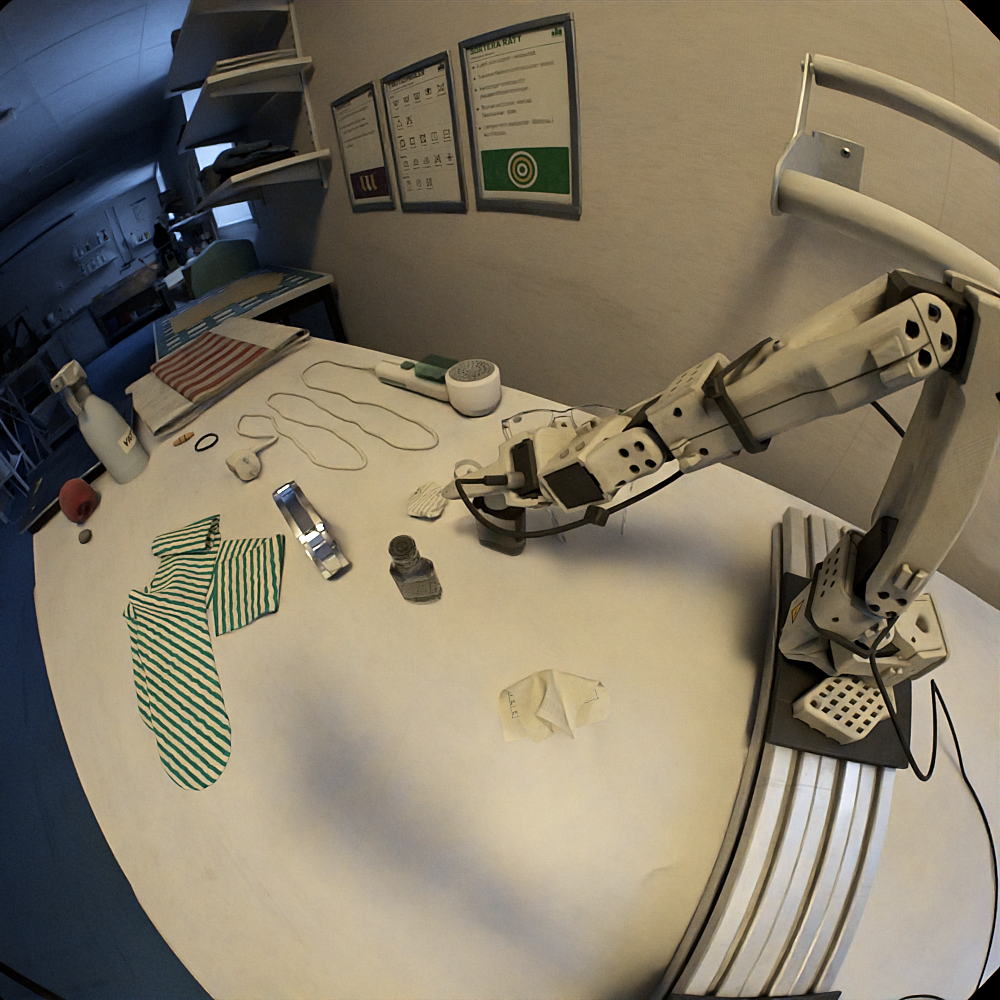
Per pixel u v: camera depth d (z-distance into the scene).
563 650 0.290
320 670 0.292
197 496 0.448
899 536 0.103
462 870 0.190
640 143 0.339
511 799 0.221
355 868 0.190
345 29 0.420
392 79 0.474
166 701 0.265
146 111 1.354
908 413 0.282
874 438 0.333
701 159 0.304
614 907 0.162
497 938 0.155
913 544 0.096
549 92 0.354
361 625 0.318
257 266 1.575
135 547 0.399
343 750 0.249
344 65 0.505
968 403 0.062
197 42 0.414
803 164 0.172
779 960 0.088
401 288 0.917
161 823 0.193
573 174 0.425
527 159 0.458
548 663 0.285
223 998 0.093
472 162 0.518
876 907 0.093
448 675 0.285
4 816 0.513
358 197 0.795
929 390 0.090
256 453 0.492
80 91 0.557
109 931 0.393
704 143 0.287
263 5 0.356
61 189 1.589
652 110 0.296
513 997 0.122
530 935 0.155
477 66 0.376
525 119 0.408
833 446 0.386
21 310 3.061
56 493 0.460
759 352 0.142
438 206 0.639
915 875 0.092
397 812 0.219
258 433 0.524
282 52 0.473
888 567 0.110
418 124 0.529
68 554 0.402
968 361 0.058
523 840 0.202
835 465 0.395
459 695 0.274
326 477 0.444
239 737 0.253
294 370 0.643
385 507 0.404
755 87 0.198
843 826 0.133
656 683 0.264
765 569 0.312
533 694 0.267
